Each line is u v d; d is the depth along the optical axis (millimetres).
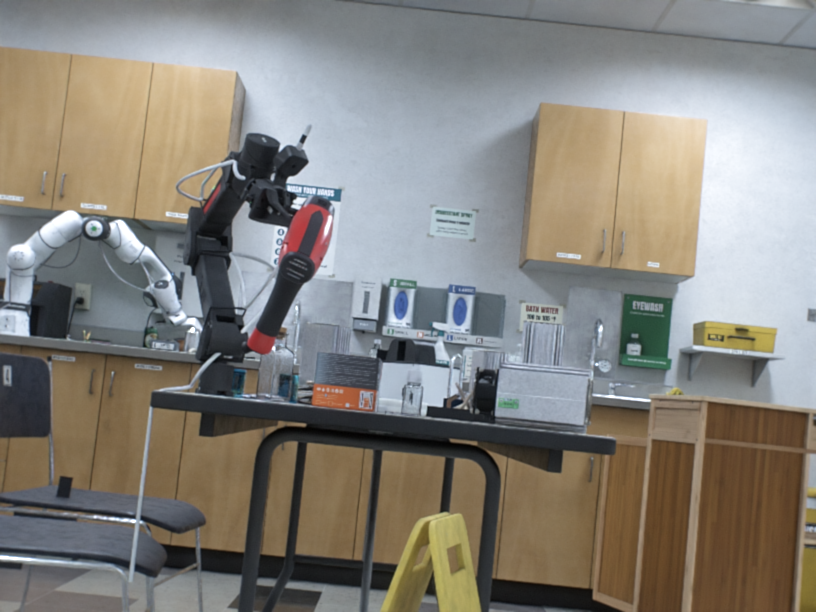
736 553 4008
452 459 3295
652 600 4164
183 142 5495
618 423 5132
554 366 2071
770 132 5852
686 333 5764
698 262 5795
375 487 2372
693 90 5868
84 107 5506
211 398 1953
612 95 5863
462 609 1642
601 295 5777
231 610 4263
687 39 5890
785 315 5775
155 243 5786
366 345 5749
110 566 2122
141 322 5752
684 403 4107
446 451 2102
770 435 4067
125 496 3275
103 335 5727
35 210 5538
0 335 5114
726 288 5785
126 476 5099
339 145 5833
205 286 2287
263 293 5767
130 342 5724
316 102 5851
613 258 5461
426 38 5882
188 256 2375
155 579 4772
